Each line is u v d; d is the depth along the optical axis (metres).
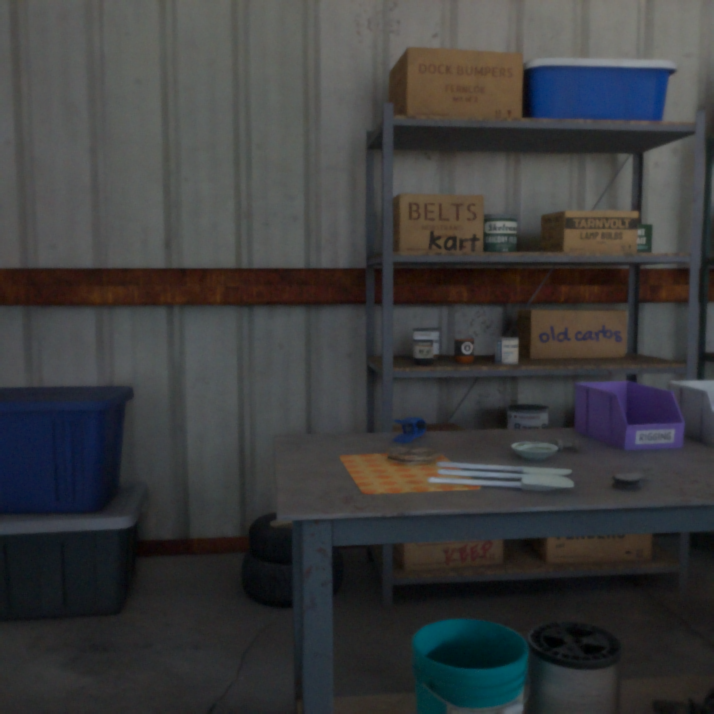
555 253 2.896
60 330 3.423
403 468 1.539
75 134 3.352
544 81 2.919
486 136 2.998
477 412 3.667
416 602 2.991
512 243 3.197
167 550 3.557
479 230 3.131
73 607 2.853
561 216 2.955
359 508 1.273
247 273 3.483
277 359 3.540
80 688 2.356
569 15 3.544
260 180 3.457
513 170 3.612
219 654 2.572
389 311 2.837
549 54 3.550
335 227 3.517
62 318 3.415
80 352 3.442
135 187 3.401
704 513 1.363
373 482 1.430
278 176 3.464
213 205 3.445
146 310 3.455
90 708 2.244
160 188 3.413
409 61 2.849
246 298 3.297
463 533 1.317
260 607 2.947
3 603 2.809
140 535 3.545
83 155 3.362
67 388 3.151
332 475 1.496
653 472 1.514
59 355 3.433
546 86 2.922
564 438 1.852
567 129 2.867
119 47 3.343
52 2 3.294
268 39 3.412
